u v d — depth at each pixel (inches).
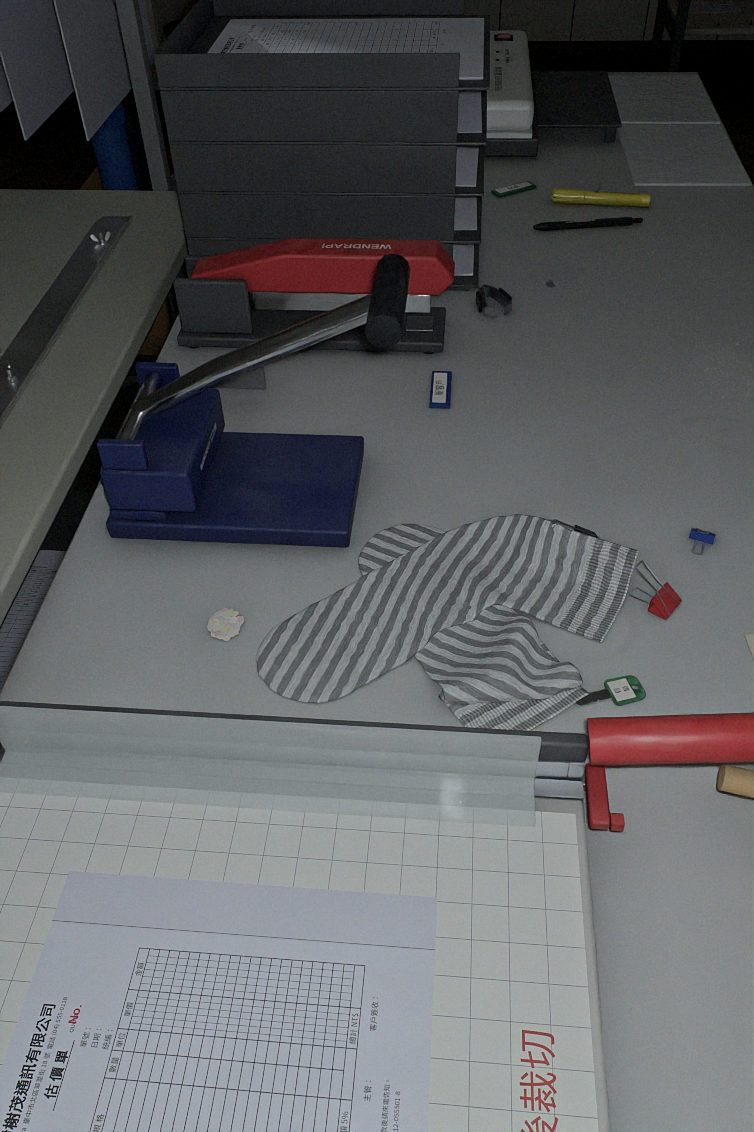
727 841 21.89
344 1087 17.32
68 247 44.43
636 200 46.36
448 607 26.93
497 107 49.66
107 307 40.16
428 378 36.23
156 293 41.15
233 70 35.46
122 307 40.13
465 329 38.78
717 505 30.43
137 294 40.92
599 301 40.14
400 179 37.85
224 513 29.50
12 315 39.89
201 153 37.82
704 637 26.41
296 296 37.09
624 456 32.41
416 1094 17.20
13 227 46.19
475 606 27.09
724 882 21.17
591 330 38.45
